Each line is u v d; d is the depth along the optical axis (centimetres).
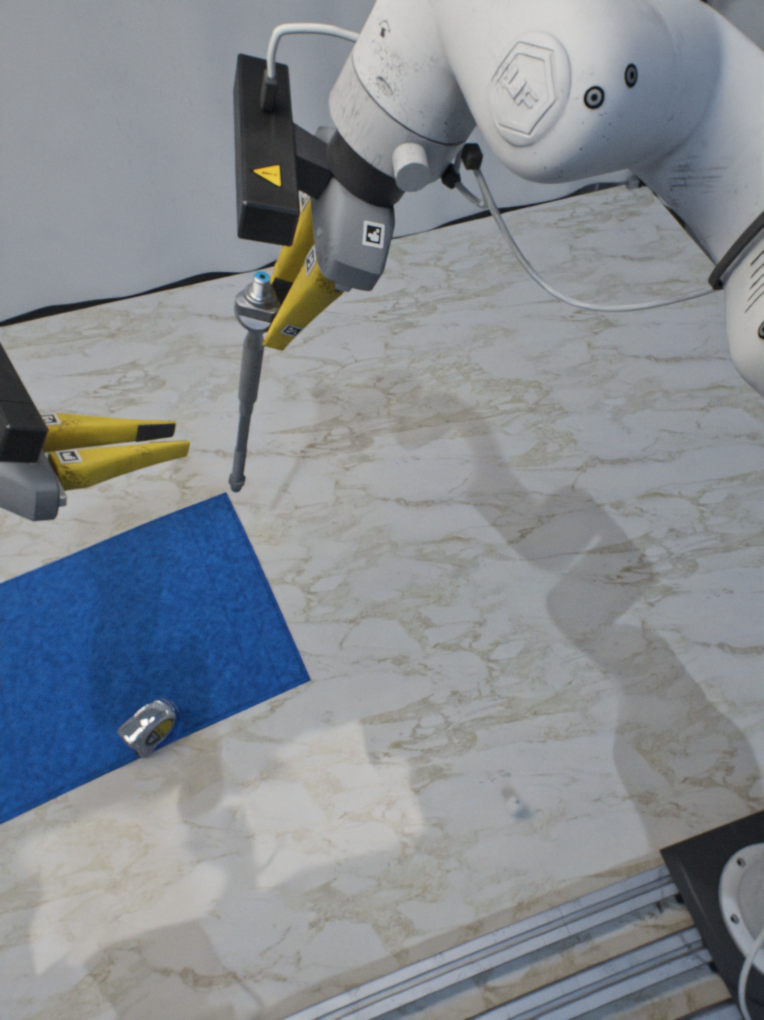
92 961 78.9
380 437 115.6
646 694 92.9
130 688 94.0
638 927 79.4
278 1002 76.5
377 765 88.7
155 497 110.2
